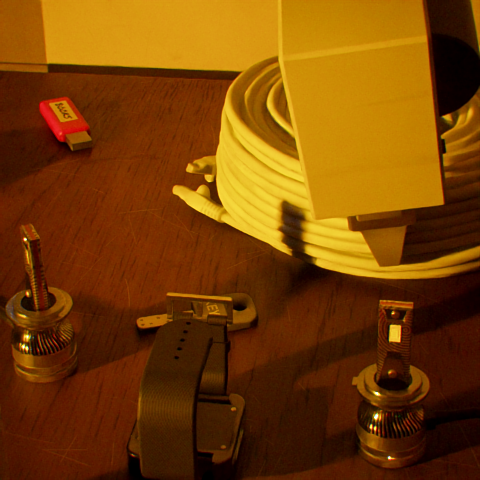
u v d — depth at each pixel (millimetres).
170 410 480
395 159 524
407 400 502
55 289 566
